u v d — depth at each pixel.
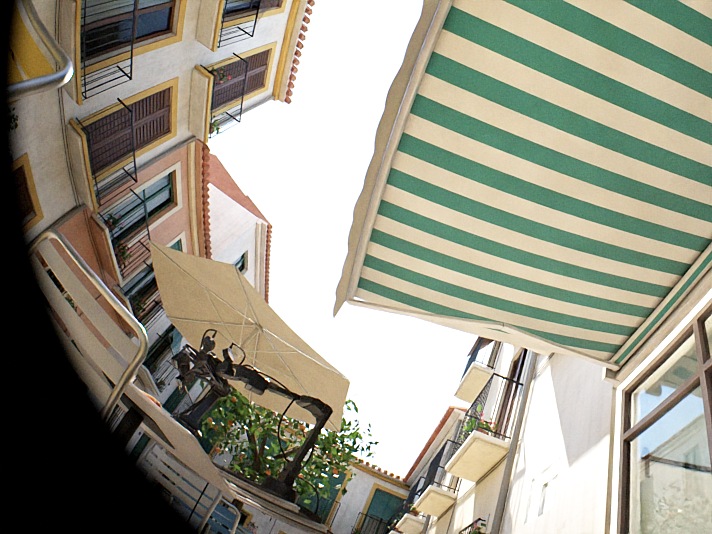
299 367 2.705
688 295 2.846
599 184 2.379
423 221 2.321
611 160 2.323
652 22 2.047
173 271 2.366
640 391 3.086
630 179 2.397
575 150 2.263
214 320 2.664
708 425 1.979
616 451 2.543
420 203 2.270
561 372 4.326
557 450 3.236
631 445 2.539
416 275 2.482
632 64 2.120
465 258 2.470
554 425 3.636
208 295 2.484
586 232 2.509
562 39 2.018
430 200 2.270
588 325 2.898
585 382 3.589
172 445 0.676
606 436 2.678
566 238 2.503
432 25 1.855
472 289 2.585
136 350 0.473
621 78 2.140
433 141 2.133
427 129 2.103
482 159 2.212
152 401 0.565
